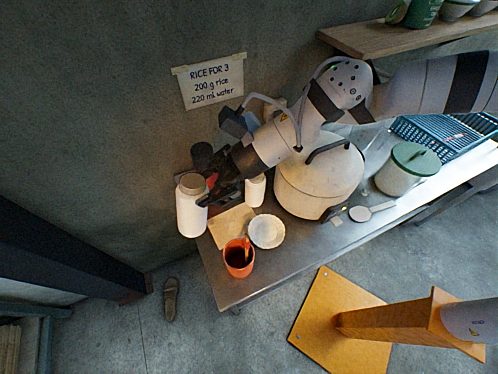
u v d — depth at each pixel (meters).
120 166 0.687
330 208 0.625
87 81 0.470
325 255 0.673
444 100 0.236
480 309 0.461
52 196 0.660
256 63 0.611
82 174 0.647
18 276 0.663
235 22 0.505
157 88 0.549
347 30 0.595
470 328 0.480
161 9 0.428
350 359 1.114
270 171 0.888
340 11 0.592
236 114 0.321
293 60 0.654
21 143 0.506
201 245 0.705
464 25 0.613
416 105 0.255
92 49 0.430
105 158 0.640
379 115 0.303
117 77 0.490
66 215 0.746
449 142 0.944
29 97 0.445
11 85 0.417
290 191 0.633
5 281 0.879
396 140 0.983
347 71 0.272
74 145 0.568
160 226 1.065
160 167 0.765
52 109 0.481
